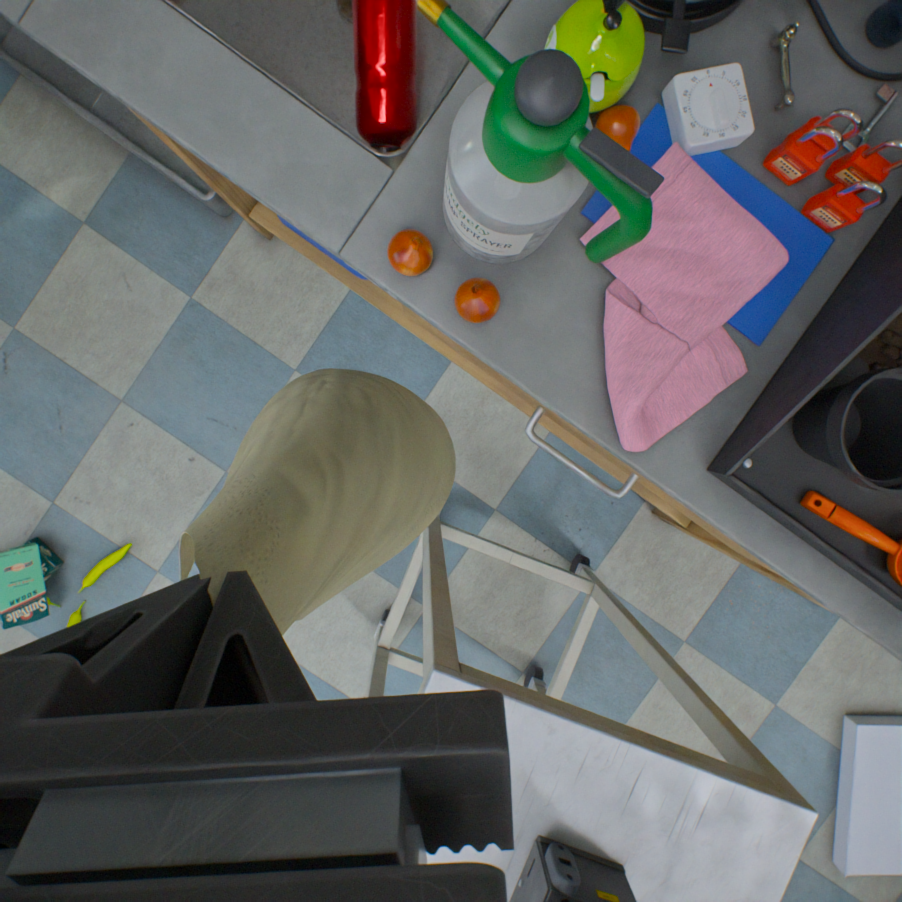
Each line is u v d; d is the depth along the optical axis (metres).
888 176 0.623
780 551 0.644
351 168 0.601
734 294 0.607
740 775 0.642
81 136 1.426
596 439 0.631
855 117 0.534
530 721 0.605
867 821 1.562
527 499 1.524
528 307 0.617
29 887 0.058
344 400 0.266
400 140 0.715
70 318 1.452
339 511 0.197
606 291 0.609
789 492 0.634
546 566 1.328
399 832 0.062
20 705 0.074
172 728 0.070
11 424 1.462
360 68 0.685
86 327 1.455
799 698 1.586
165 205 1.444
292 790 0.066
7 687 0.076
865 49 0.613
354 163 0.601
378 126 0.694
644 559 1.546
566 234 0.614
